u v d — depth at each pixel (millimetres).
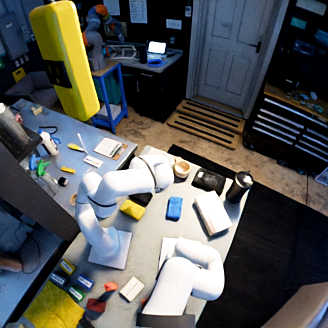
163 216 1006
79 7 1982
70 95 159
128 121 2787
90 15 1676
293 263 1551
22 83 2430
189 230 958
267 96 1740
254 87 2167
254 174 2219
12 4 1774
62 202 1021
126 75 2406
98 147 1271
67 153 1245
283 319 913
